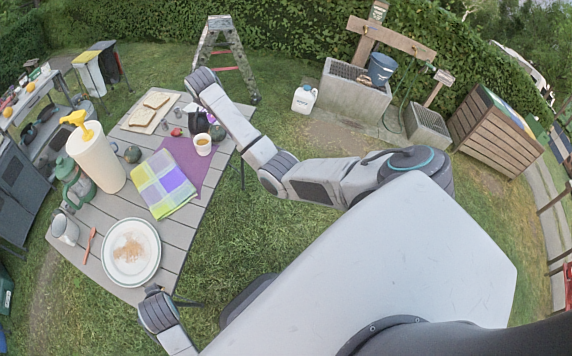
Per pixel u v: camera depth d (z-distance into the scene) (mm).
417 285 101
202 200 662
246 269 1201
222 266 1185
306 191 420
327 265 102
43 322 550
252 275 1187
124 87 1951
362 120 2138
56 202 1089
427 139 2026
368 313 90
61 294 754
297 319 85
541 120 1721
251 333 79
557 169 3905
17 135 1249
